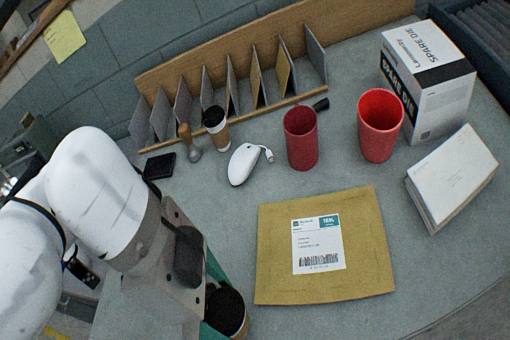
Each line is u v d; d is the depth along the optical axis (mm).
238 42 758
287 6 666
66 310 1164
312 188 438
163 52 882
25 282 118
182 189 644
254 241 441
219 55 798
